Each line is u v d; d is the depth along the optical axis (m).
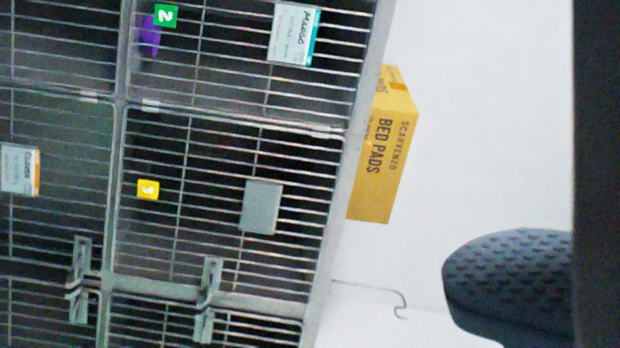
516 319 0.122
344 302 2.538
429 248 2.445
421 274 2.491
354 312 2.493
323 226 1.566
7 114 2.358
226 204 2.066
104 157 2.389
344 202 1.550
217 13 2.152
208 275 1.630
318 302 1.664
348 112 1.474
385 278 2.511
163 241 1.854
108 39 1.819
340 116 1.457
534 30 2.111
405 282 2.510
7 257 1.679
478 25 2.120
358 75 1.418
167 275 1.723
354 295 2.553
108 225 1.632
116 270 1.694
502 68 2.166
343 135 1.487
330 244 1.597
